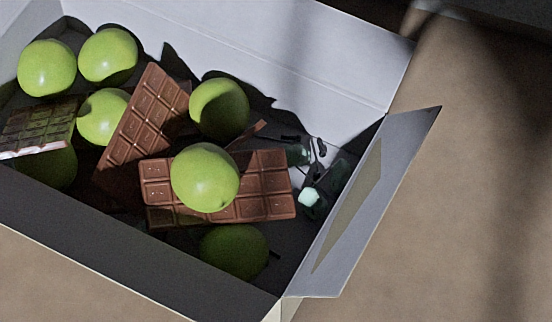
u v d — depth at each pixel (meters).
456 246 1.161
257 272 1.096
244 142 1.223
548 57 1.292
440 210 1.183
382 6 1.328
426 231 1.170
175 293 0.978
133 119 1.149
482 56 1.291
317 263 1.009
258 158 1.127
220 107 1.171
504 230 1.171
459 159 1.217
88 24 1.273
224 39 1.163
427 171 1.208
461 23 1.316
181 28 1.180
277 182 1.119
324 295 0.965
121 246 1.017
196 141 1.223
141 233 1.043
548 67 1.284
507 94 1.263
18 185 1.058
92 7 1.236
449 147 1.225
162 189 1.097
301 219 1.172
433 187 1.198
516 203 1.189
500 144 1.228
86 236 1.016
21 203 1.034
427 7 1.320
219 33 1.164
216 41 1.167
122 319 1.113
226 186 1.049
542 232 1.171
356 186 1.058
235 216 1.097
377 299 1.128
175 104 1.195
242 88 1.221
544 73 1.279
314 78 1.139
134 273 0.988
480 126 1.240
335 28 1.134
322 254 1.014
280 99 1.200
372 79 1.124
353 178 1.074
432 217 1.179
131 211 1.159
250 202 1.106
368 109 1.131
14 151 1.081
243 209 1.102
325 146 1.220
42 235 1.000
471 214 1.181
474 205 1.187
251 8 1.157
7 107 1.242
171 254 1.027
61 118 1.155
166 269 1.005
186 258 1.028
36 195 1.051
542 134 1.235
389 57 1.120
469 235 1.168
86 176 1.188
